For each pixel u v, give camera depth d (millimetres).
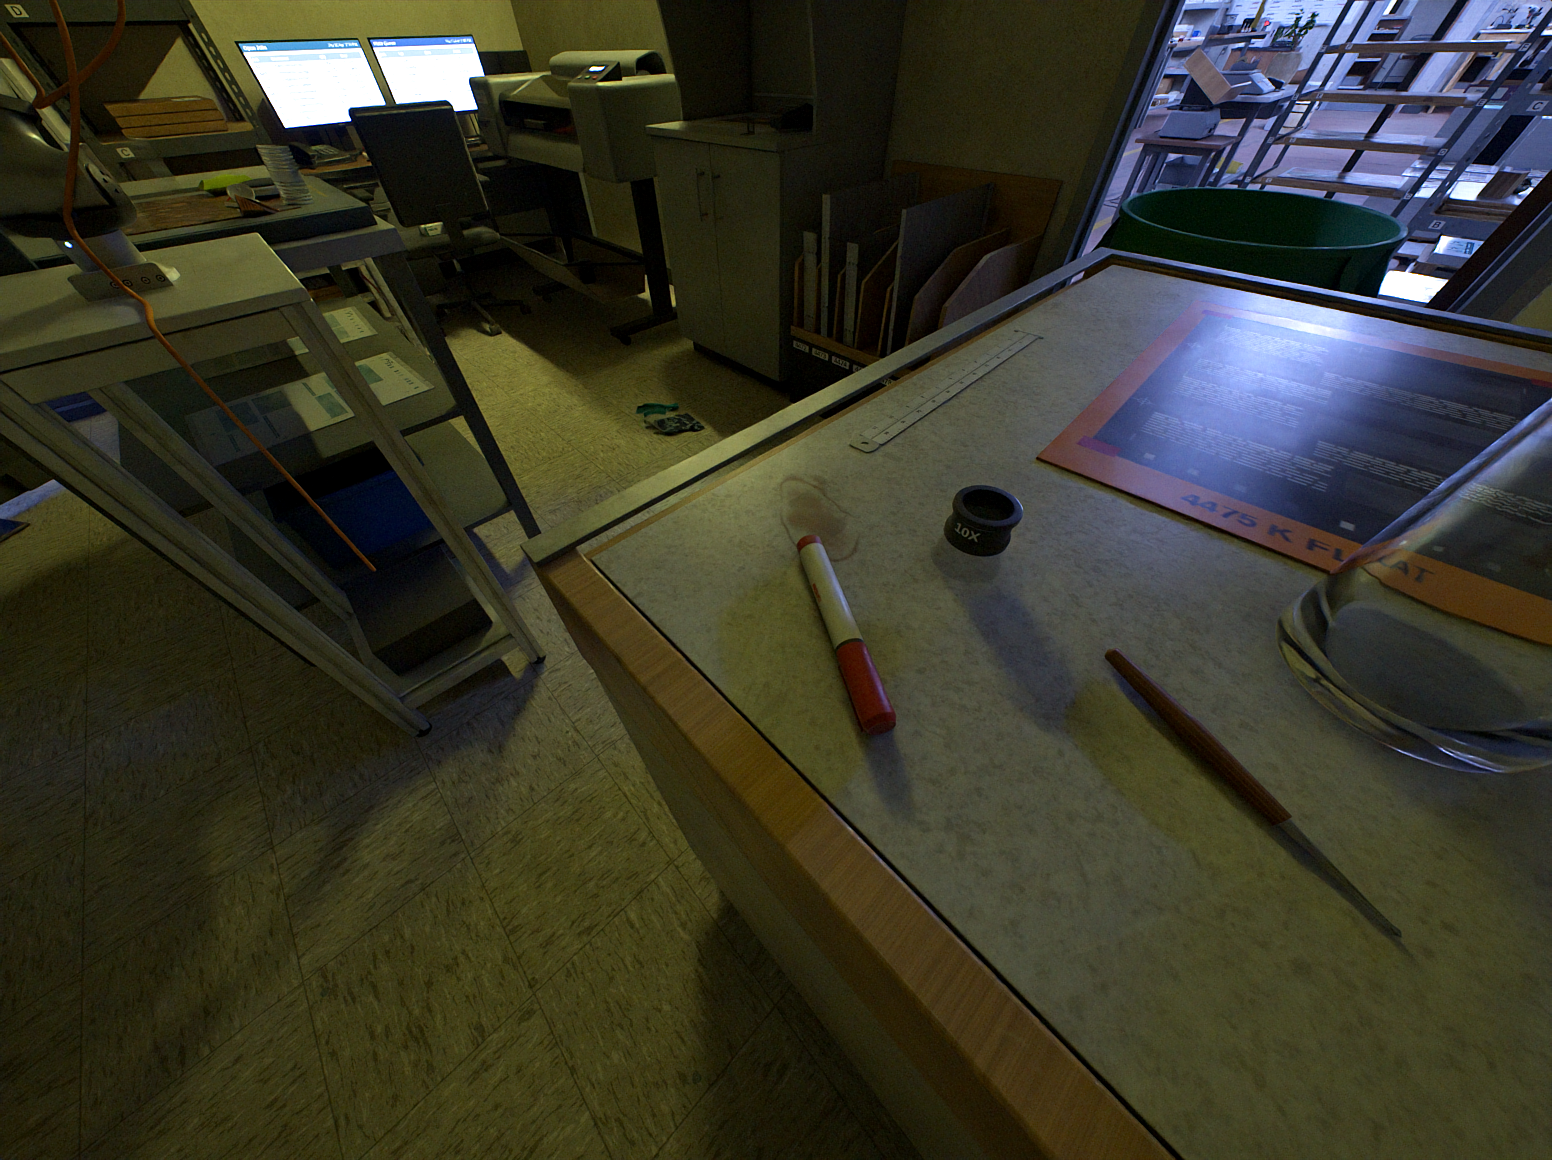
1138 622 290
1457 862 205
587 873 996
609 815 1069
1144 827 217
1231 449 400
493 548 1644
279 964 909
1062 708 255
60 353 550
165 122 2147
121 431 1208
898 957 188
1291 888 200
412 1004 866
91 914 970
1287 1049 169
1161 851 210
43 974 908
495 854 1023
